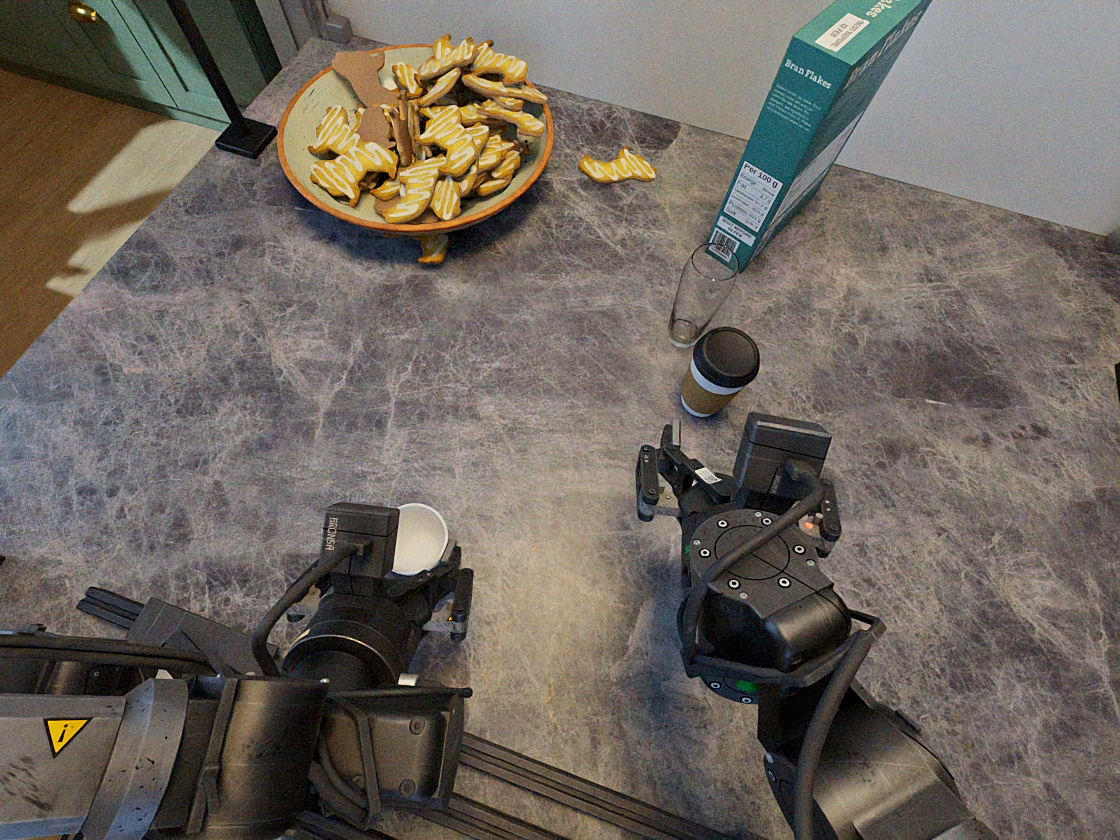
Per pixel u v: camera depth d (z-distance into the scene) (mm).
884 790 218
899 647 522
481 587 527
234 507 549
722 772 471
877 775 222
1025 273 732
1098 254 754
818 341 669
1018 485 600
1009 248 750
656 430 607
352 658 331
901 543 566
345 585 349
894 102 710
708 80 763
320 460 574
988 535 574
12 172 1647
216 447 575
